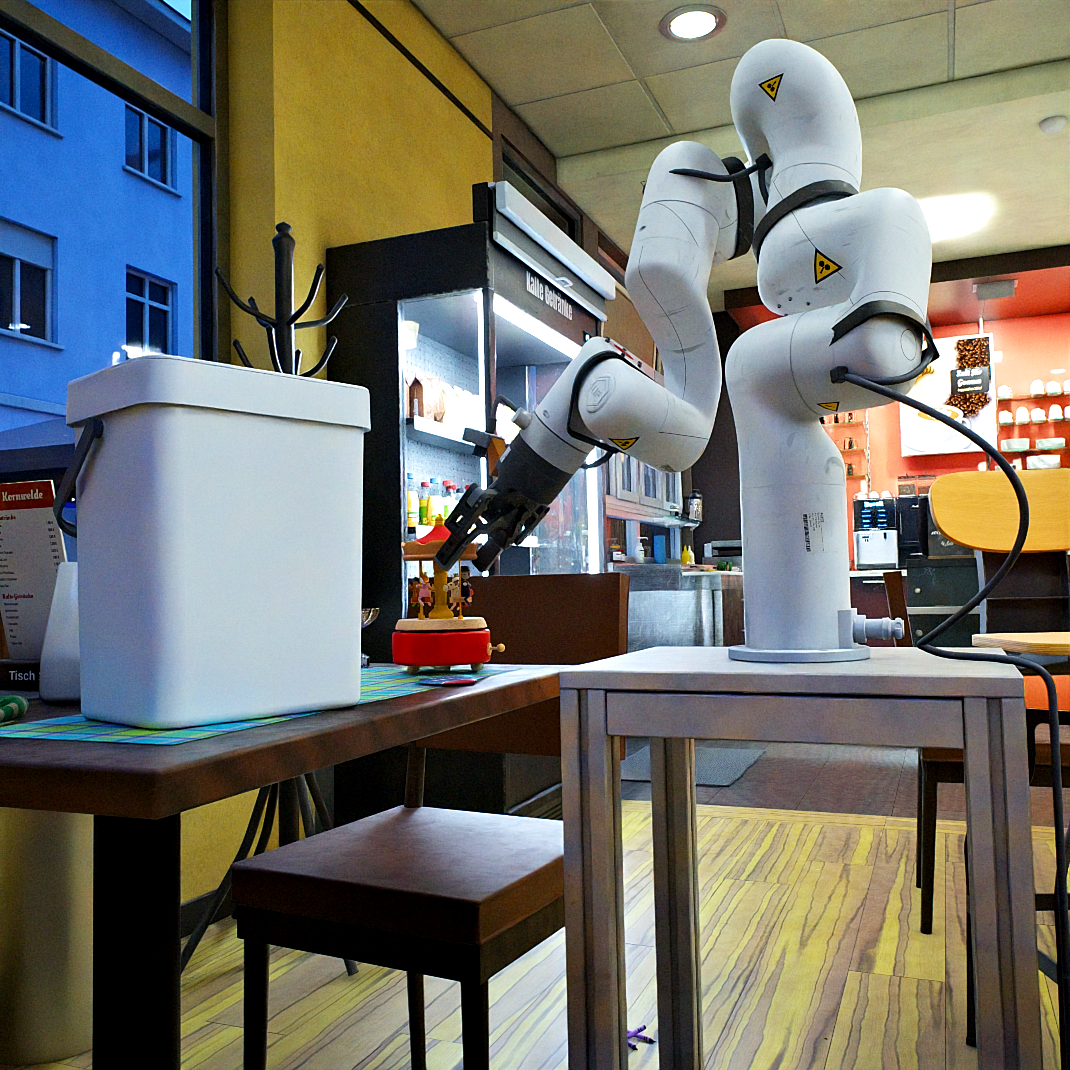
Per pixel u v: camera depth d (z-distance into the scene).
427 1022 1.947
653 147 4.961
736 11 3.862
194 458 0.709
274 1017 1.985
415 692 0.917
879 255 0.843
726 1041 1.839
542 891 1.349
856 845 3.170
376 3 3.518
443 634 1.080
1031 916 0.702
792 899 2.647
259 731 0.687
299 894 1.344
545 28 3.945
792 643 0.875
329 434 0.794
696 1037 1.062
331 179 3.207
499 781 2.859
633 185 5.182
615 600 1.624
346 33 3.327
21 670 1.037
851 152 0.948
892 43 4.114
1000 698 0.721
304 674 0.770
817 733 0.763
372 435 3.063
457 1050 1.826
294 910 1.350
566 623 1.657
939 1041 1.823
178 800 0.560
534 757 3.087
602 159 5.060
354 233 3.322
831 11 3.873
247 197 2.963
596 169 5.070
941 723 0.731
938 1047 1.800
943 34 4.056
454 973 1.236
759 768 4.506
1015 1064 0.709
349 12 3.349
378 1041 1.869
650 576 5.553
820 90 0.943
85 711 0.758
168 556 0.695
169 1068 0.968
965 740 0.725
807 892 2.704
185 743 0.640
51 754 0.608
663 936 1.071
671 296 0.999
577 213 5.483
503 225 3.000
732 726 0.788
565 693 0.839
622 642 1.622
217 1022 1.969
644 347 6.743
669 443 0.979
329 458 0.793
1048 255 6.313
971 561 4.666
